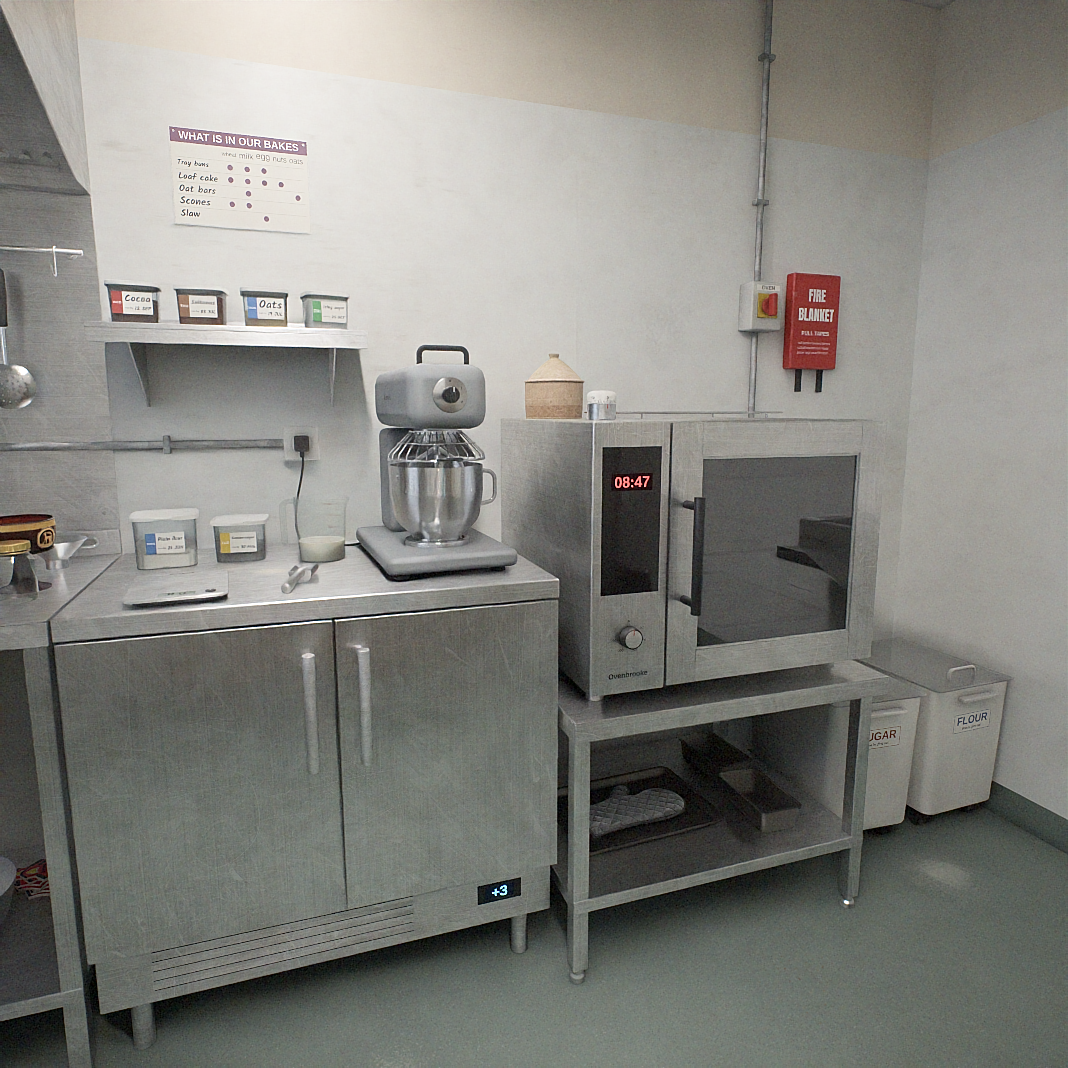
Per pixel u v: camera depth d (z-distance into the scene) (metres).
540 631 1.477
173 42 1.634
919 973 1.605
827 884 1.906
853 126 2.245
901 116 2.297
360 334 1.623
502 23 1.861
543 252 1.979
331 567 1.583
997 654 2.209
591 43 1.943
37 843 1.776
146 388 1.679
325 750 1.366
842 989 1.560
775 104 2.147
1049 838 2.081
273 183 1.734
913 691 2.057
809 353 2.258
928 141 2.344
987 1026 1.466
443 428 1.482
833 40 2.179
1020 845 2.077
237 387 1.777
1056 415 2.005
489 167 1.899
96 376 1.672
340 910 1.422
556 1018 1.486
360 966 1.626
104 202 1.633
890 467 2.482
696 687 1.632
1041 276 2.025
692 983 1.577
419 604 1.386
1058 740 2.044
